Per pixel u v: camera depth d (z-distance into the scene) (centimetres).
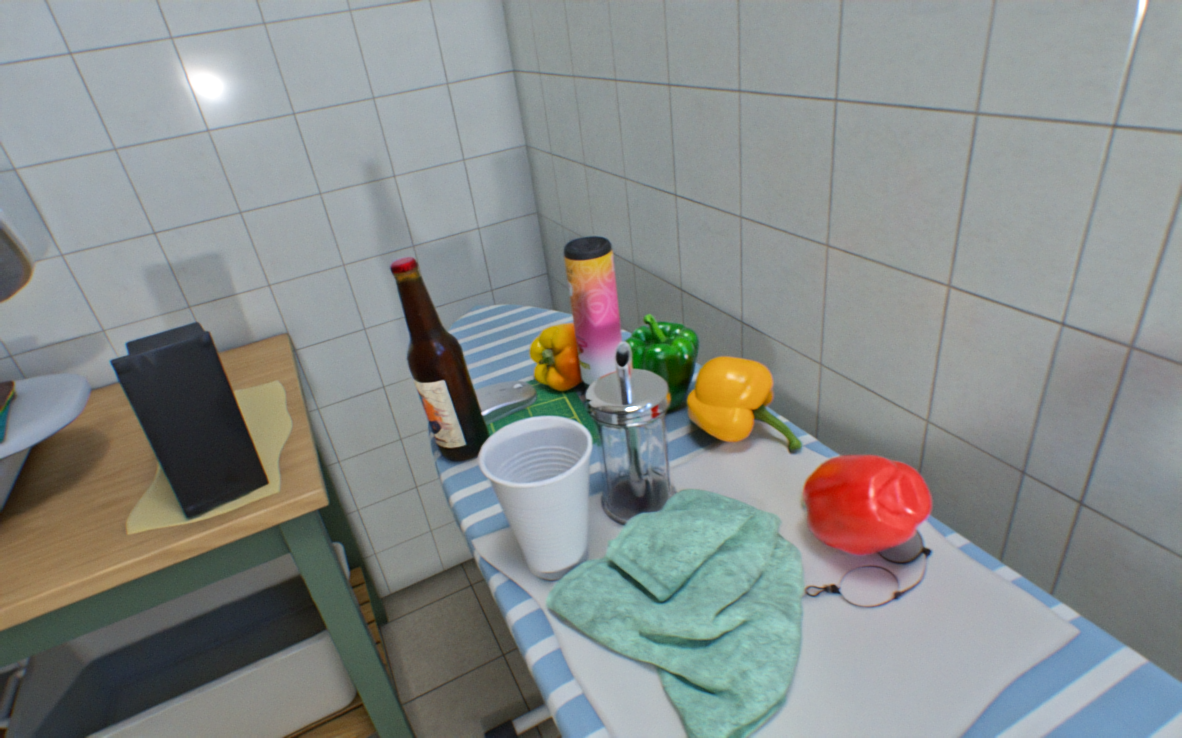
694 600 51.4
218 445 85.6
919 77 56.5
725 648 47.5
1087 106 45.9
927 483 71.0
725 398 68.1
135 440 107.4
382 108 129.4
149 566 83.3
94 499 94.5
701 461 70.7
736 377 67.9
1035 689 45.3
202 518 87.1
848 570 55.9
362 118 128.6
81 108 109.8
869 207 65.8
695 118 86.6
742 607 48.9
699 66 82.4
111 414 116.5
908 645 49.3
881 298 68.3
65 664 125.4
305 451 97.7
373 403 154.1
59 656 124.7
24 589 80.1
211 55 114.4
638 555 55.9
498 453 58.2
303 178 128.5
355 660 107.0
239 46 115.6
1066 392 54.0
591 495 68.5
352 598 102.2
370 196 135.1
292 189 128.4
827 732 44.6
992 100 51.6
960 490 67.2
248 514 86.6
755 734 45.1
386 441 159.6
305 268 135.4
